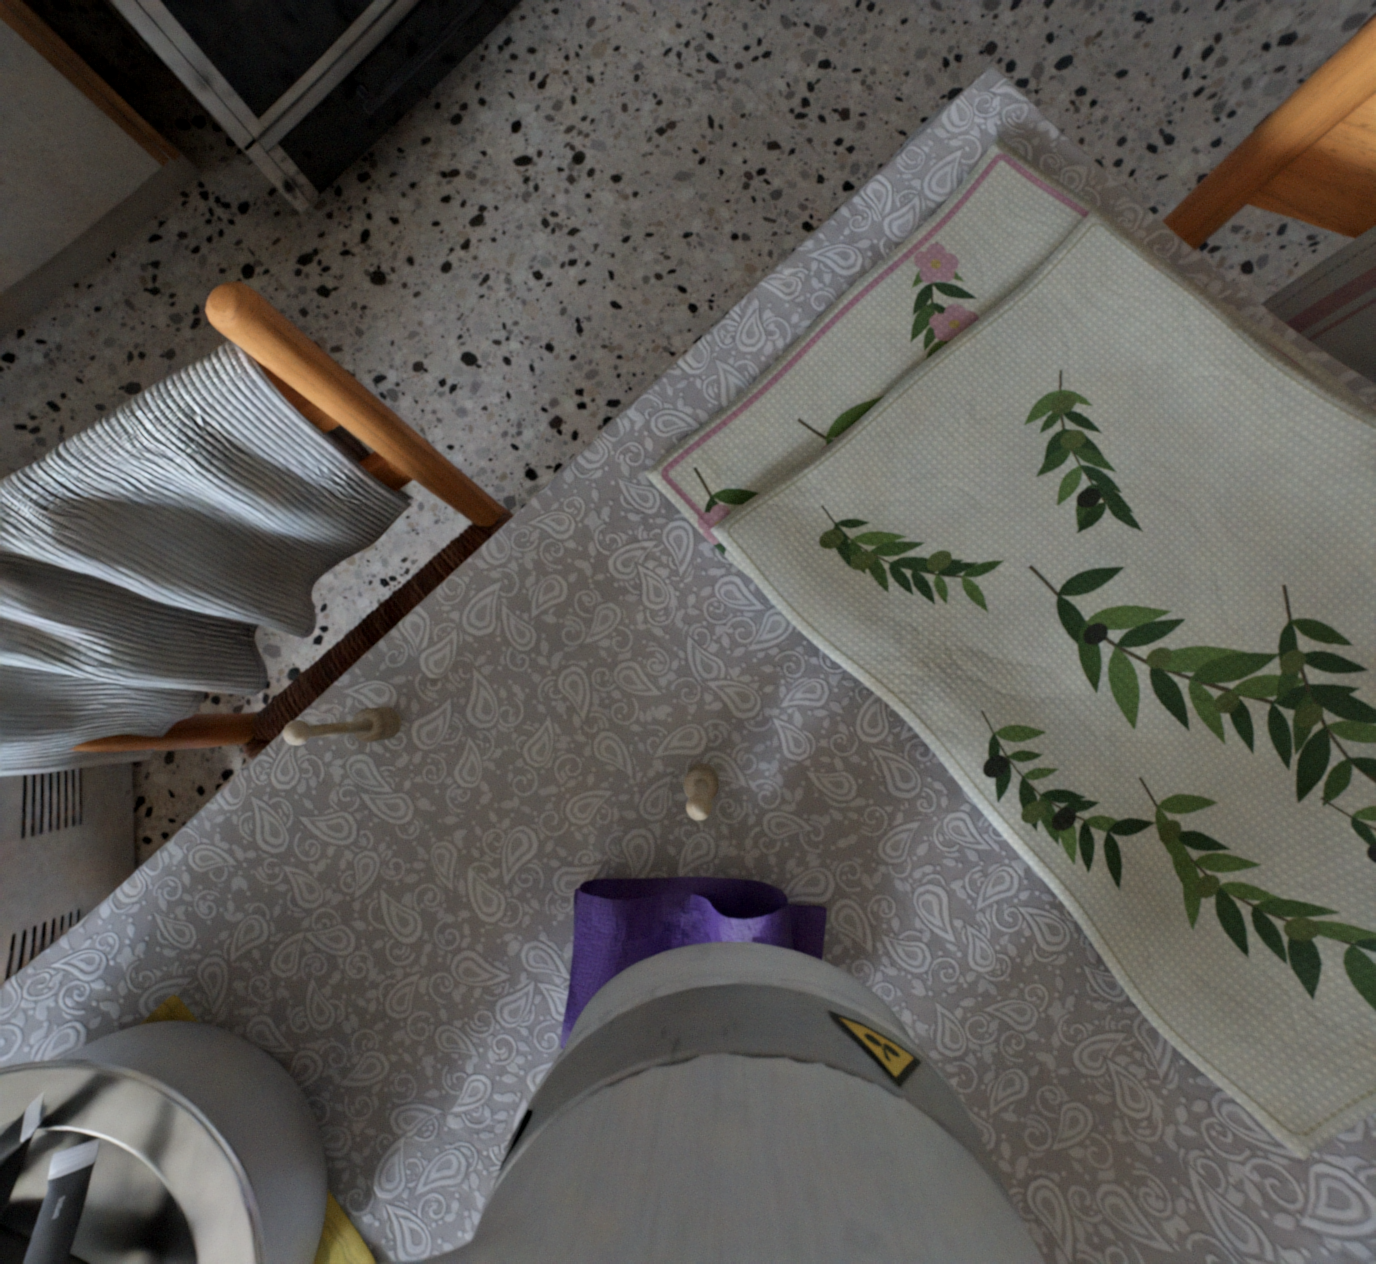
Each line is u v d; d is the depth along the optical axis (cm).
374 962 48.3
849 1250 6.9
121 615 55.3
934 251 48.5
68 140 117.2
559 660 48.8
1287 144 49.5
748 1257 6.8
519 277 131.7
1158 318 46.6
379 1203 47.2
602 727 48.4
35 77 112.0
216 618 63.9
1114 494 46.6
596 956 43.4
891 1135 8.8
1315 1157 44.5
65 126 116.1
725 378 49.3
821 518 47.4
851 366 48.4
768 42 131.8
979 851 46.5
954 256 48.4
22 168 116.7
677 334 129.3
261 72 106.7
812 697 47.7
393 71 119.3
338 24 109.2
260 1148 41.7
